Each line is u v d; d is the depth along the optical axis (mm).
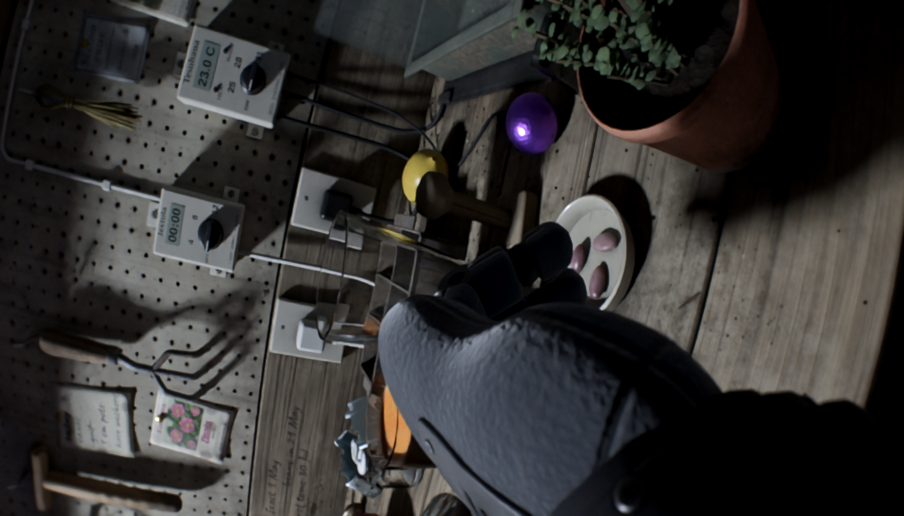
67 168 406
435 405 75
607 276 244
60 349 402
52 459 434
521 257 147
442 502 318
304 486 604
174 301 494
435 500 330
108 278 450
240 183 510
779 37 157
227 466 557
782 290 148
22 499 413
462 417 64
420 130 540
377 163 574
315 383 587
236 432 556
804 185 143
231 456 557
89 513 466
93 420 459
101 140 421
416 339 86
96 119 414
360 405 527
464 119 474
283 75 474
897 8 101
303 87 524
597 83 188
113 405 470
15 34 342
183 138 468
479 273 147
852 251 121
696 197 198
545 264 147
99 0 387
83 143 411
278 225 544
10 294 388
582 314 55
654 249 219
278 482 584
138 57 423
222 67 441
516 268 148
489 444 58
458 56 420
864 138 118
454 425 67
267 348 597
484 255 156
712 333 178
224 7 460
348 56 531
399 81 567
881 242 110
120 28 406
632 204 239
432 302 92
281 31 498
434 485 392
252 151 510
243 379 551
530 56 360
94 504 469
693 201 199
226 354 535
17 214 381
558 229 146
